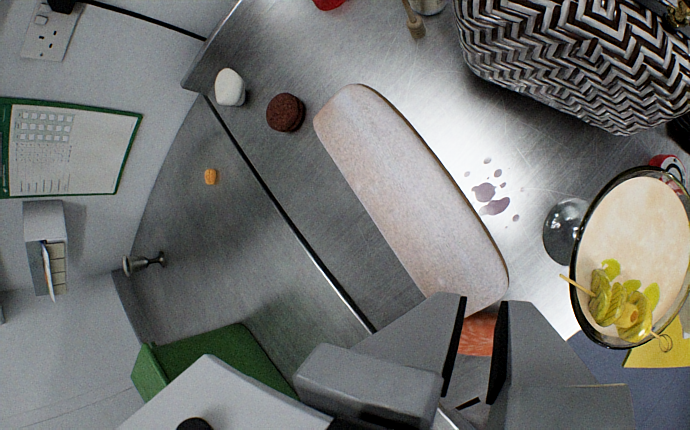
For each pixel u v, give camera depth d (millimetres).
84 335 475
